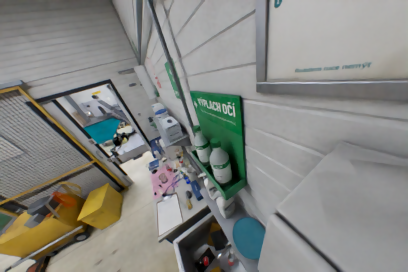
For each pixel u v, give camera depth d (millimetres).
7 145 1490
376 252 60
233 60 215
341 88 107
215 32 220
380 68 87
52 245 1629
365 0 79
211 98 339
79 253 1689
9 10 1151
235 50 201
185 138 937
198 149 494
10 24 1184
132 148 3613
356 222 72
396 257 57
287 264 96
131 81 1917
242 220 485
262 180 316
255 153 289
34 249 1529
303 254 69
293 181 222
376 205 76
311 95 137
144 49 968
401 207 72
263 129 230
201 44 276
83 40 1484
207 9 211
